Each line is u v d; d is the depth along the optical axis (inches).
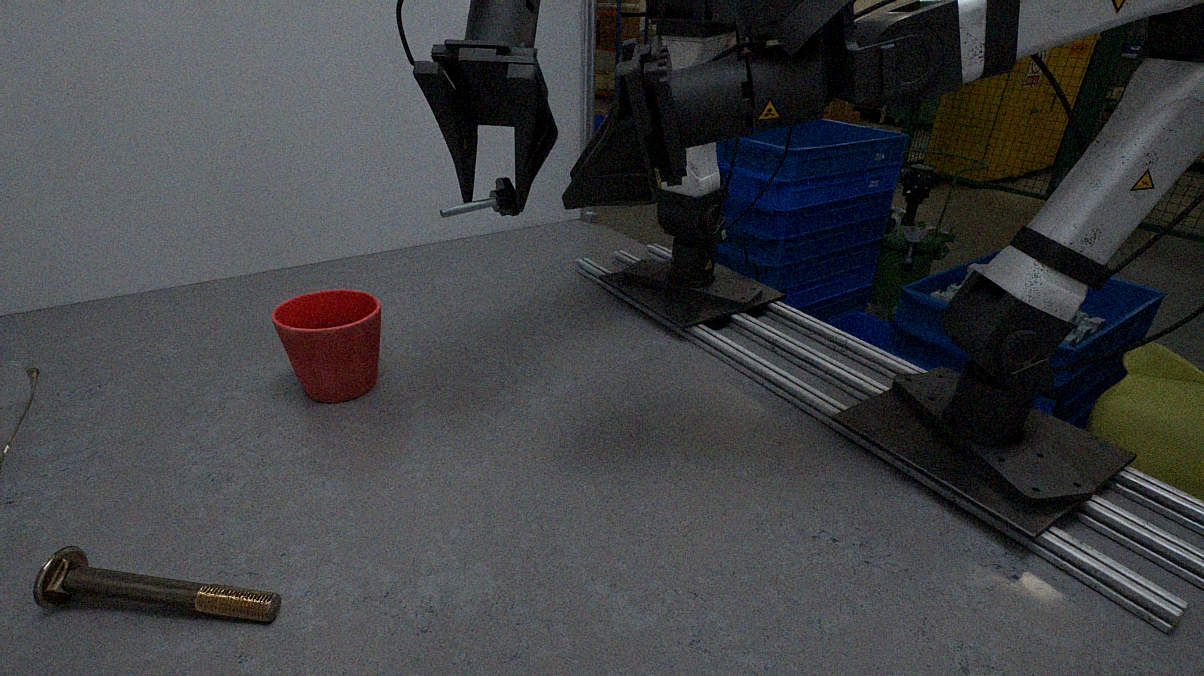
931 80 17.11
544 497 22.12
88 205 33.53
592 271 39.35
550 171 47.98
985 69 17.01
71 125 31.87
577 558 19.71
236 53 34.40
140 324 32.94
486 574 19.07
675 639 17.26
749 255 83.96
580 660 16.64
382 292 37.31
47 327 32.39
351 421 25.82
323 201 39.91
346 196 40.56
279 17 34.80
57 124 31.56
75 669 16.08
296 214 39.35
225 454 23.76
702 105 17.84
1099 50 139.88
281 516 21.00
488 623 17.57
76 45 30.79
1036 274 20.14
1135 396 51.42
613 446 24.78
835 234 85.17
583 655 16.77
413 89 40.17
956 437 23.61
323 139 38.48
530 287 38.51
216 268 38.10
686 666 16.56
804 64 17.13
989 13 16.40
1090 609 18.48
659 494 22.40
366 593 18.35
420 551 19.81
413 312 35.01
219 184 36.43
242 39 34.29
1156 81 18.47
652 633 17.41
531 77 18.34
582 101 46.79
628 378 29.35
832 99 18.25
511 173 46.27
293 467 23.20
